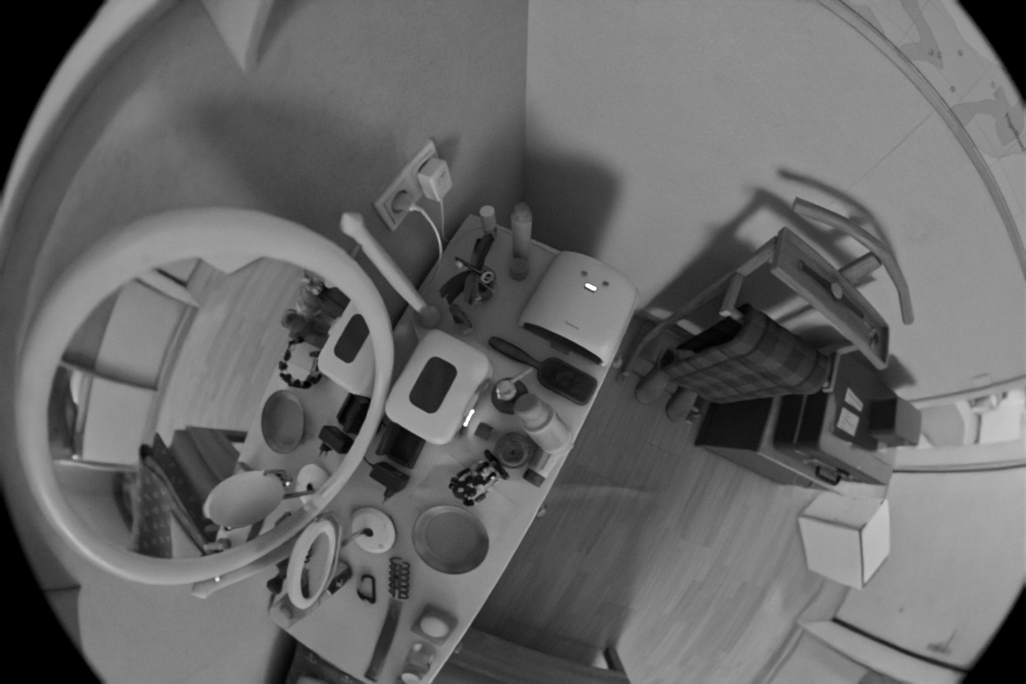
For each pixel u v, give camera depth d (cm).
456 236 69.3
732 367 77.4
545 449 53.8
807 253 51.9
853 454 67.1
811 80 29.2
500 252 68.6
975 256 23.1
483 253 53.5
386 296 58.4
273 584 37.2
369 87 28.2
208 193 17.9
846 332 48.0
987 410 119.0
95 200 6.9
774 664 93.6
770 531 123.0
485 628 111.3
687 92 46.5
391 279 43.0
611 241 106.6
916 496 95.7
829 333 82.0
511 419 60.7
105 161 6.3
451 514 55.6
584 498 127.6
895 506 109.9
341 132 29.1
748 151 50.8
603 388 138.6
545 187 96.0
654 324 145.4
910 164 26.1
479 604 51.6
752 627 108.7
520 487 57.8
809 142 39.9
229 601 32.7
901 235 38.8
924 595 47.4
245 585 38.2
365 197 39.6
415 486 57.1
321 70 21.1
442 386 51.0
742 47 31.9
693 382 102.8
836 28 17.5
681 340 144.7
